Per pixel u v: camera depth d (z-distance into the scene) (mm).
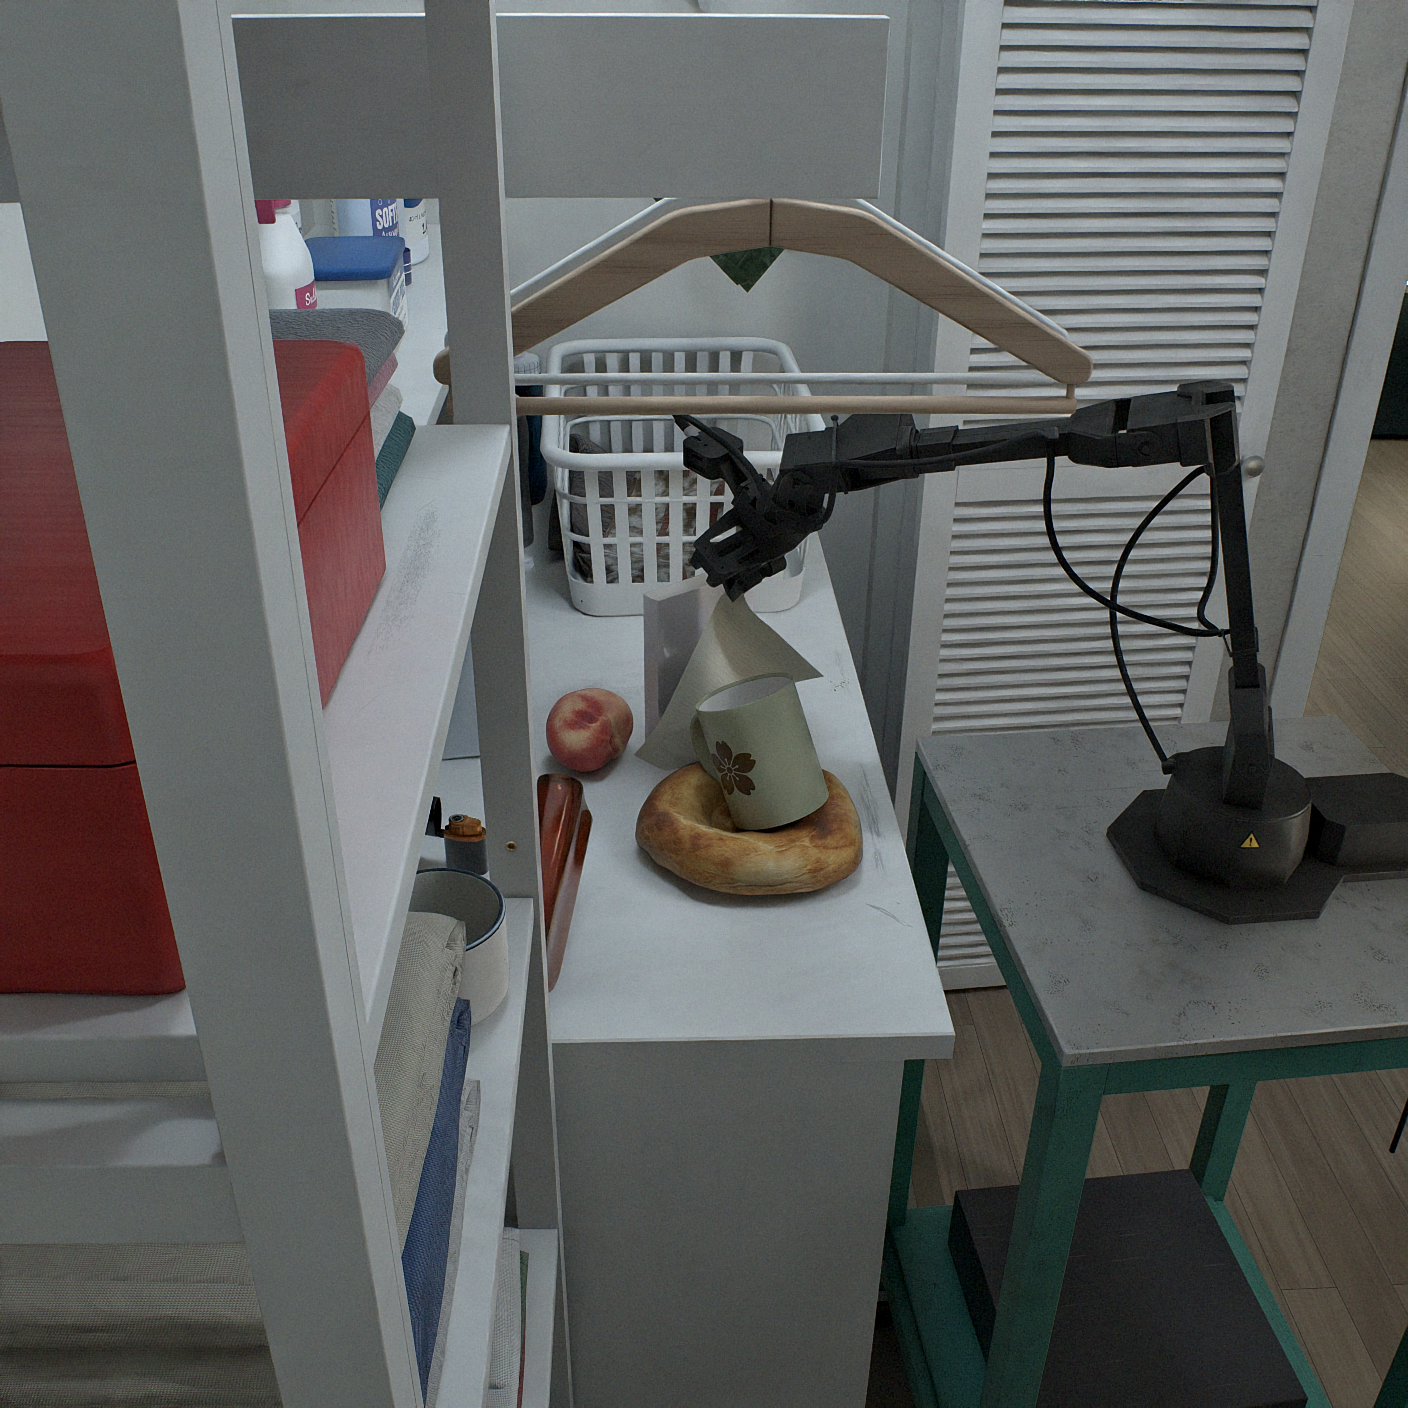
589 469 1707
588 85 812
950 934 2509
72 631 371
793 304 2166
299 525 511
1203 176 1912
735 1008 1202
